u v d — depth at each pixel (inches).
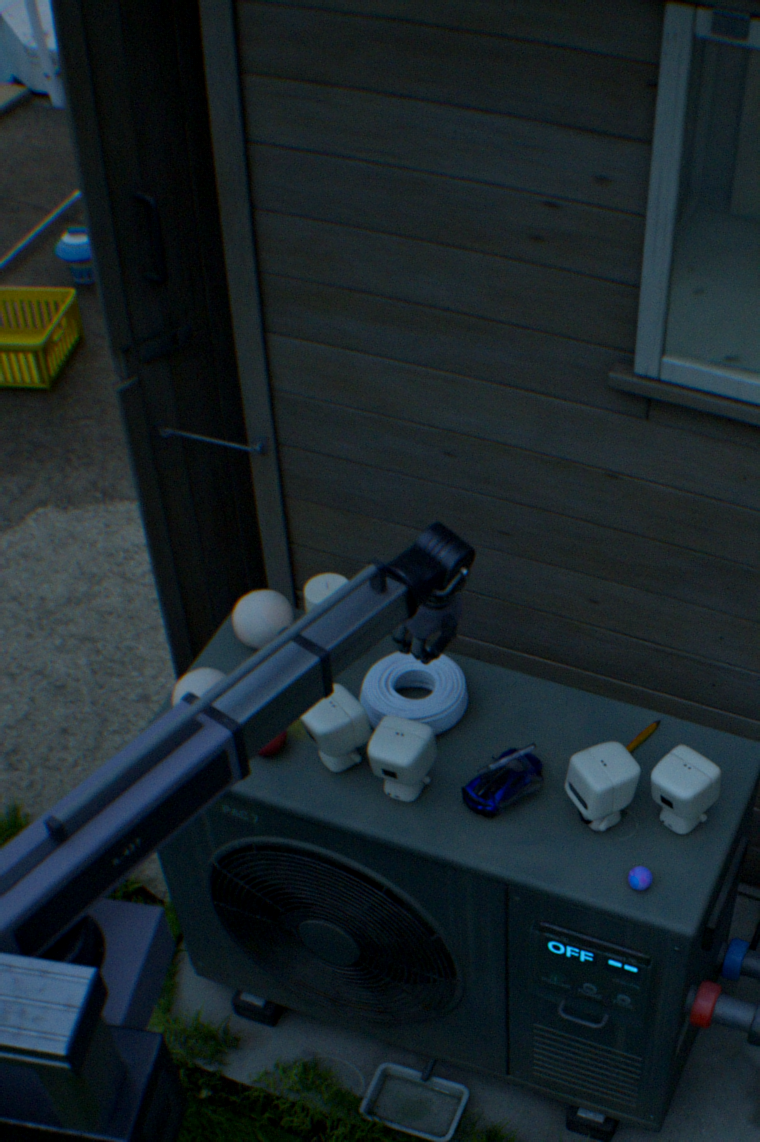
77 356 164.45
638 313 85.99
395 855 92.02
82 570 142.79
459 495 102.53
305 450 103.53
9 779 126.45
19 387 159.78
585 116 77.79
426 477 102.10
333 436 101.60
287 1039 113.65
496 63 76.60
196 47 87.22
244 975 110.50
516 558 105.63
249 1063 112.08
